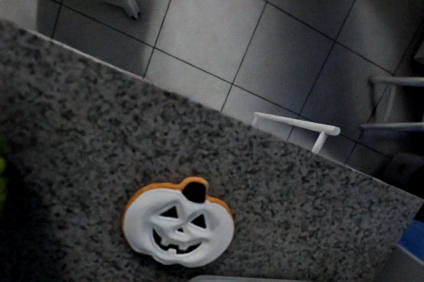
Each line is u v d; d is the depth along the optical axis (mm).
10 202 166
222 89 1047
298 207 202
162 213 176
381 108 1184
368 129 1148
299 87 1095
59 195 170
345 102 1148
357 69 1114
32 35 143
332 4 1024
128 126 164
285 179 193
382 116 1197
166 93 163
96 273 190
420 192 1086
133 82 158
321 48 1065
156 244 182
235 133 177
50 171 164
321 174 197
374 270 233
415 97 1197
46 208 171
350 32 1066
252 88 1065
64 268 184
